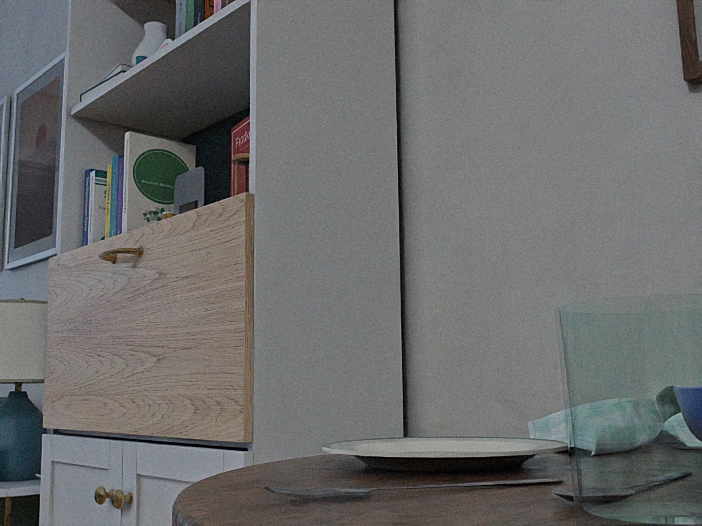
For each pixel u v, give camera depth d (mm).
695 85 1101
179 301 1388
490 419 1313
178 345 1377
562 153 1254
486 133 1373
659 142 1134
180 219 1411
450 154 1431
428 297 1440
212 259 1319
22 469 2117
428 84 1488
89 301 1666
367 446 702
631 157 1164
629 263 1152
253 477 581
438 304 1421
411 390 1451
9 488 1951
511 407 1284
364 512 409
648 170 1143
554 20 1288
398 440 739
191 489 513
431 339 1426
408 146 1513
